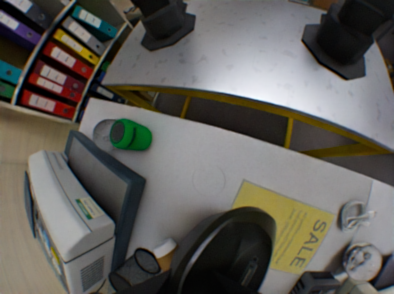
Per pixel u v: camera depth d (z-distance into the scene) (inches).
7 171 10.69
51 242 3.52
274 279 5.49
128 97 19.23
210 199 7.98
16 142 14.42
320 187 6.05
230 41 9.96
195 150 8.81
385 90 4.69
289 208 6.43
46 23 8.64
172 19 10.08
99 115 12.78
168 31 11.07
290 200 6.51
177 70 10.87
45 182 5.78
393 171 18.93
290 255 5.64
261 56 8.91
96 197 8.12
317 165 6.37
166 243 6.90
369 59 5.44
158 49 12.27
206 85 9.78
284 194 6.74
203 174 8.39
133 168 10.03
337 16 4.31
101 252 5.60
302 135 36.08
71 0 10.56
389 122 4.44
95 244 5.10
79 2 15.44
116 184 7.64
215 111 45.95
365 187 4.72
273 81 8.35
